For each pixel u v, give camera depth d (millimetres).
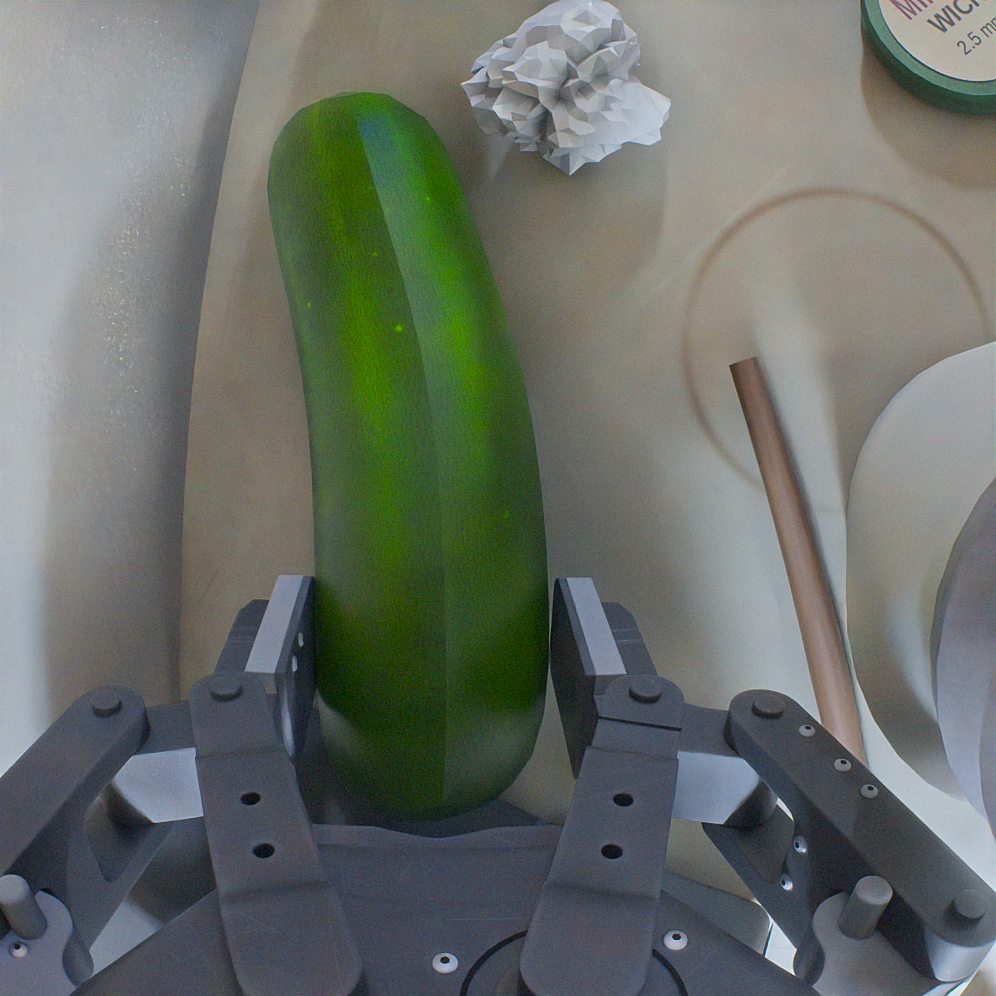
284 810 85
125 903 120
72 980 71
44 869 81
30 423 191
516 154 171
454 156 177
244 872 75
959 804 145
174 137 213
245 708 111
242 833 81
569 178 167
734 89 150
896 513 87
